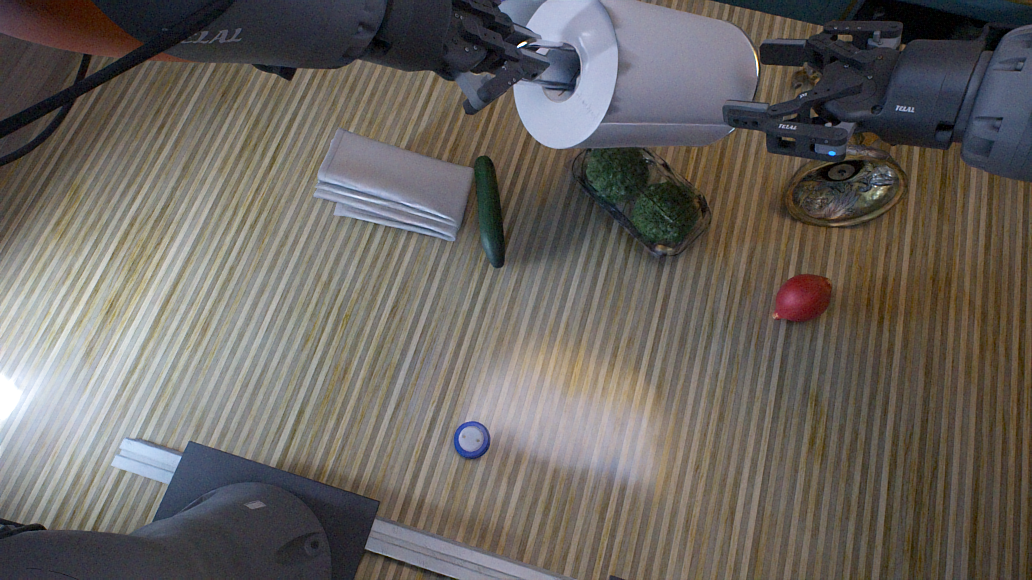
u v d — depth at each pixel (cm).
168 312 90.4
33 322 89.9
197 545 52.0
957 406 86.2
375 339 89.1
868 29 47.4
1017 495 82.4
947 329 89.8
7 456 83.7
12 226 94.8
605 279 92.2
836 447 84.3
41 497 82.0
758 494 82.3
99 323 89.8
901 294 91.5
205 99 102.4
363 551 80.0
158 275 92.3
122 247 93.7
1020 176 39.4
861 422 85.4
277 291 91.5
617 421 85.4
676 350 88.7
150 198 96.4
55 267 92.7
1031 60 36.1
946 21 152.3
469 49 41.0
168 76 103.9
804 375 87.6
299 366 87.8
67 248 93.7
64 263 92.9
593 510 81.6
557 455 83.9
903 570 79.4
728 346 88.9
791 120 47.7
